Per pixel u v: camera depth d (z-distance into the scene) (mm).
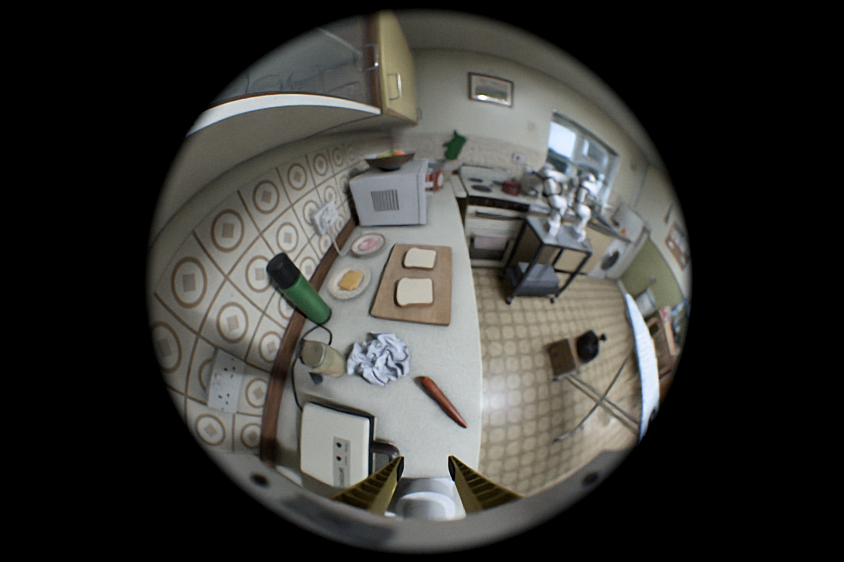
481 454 665
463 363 384
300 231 448
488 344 1249
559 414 711
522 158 1146
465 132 1097
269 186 275
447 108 920
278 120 86
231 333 194
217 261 163
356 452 184
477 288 1629
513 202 1085
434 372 375
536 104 626
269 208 298
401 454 236
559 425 641
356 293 524
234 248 209
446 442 253
